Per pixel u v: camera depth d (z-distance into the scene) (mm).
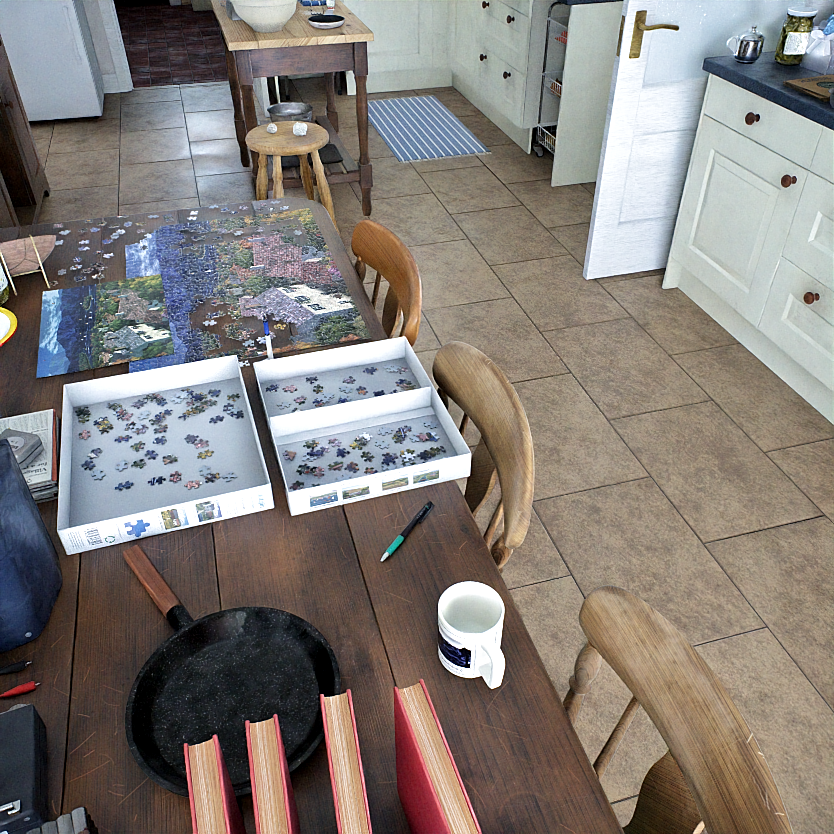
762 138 2575
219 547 1155
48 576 1052
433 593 1086
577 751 907
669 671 898
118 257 1887
